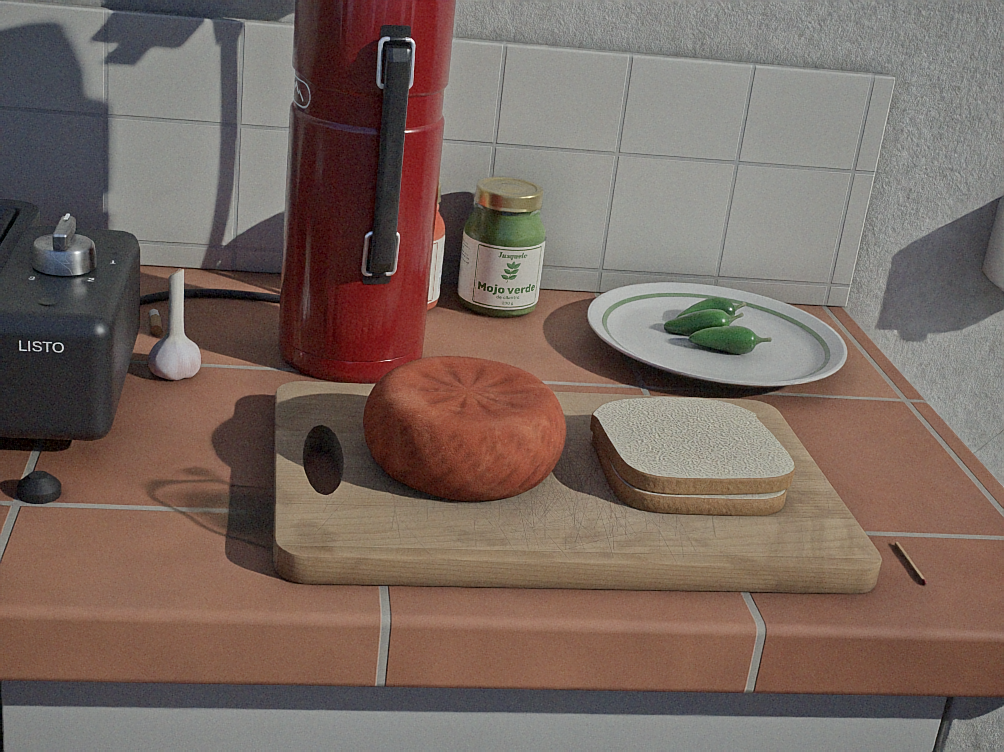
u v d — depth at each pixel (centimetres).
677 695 82.7
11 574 74.2
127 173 112.9
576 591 78.5
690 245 121.0
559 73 113.8
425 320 102.6
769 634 77.4
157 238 115.4
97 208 113.8
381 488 83.0
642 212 119.3
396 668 75.4
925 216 123.9
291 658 74.4
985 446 134.1
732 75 115.5
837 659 78.6
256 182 114.5
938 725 85.9
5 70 108.7
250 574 76.6
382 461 83.0
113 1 108.8
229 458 88.1
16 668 72.7
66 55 108.8
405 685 76.0
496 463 80.7
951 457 99.4
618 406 91.3
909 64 118.2
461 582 77.4
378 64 90.3
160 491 83.5
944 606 81.2
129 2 109.0
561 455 89.3
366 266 96.2
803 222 121.4
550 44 114.1
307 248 96.8
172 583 75.0
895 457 98.5
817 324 115.3
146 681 74.0
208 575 76.0
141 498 82.6
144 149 112.3
